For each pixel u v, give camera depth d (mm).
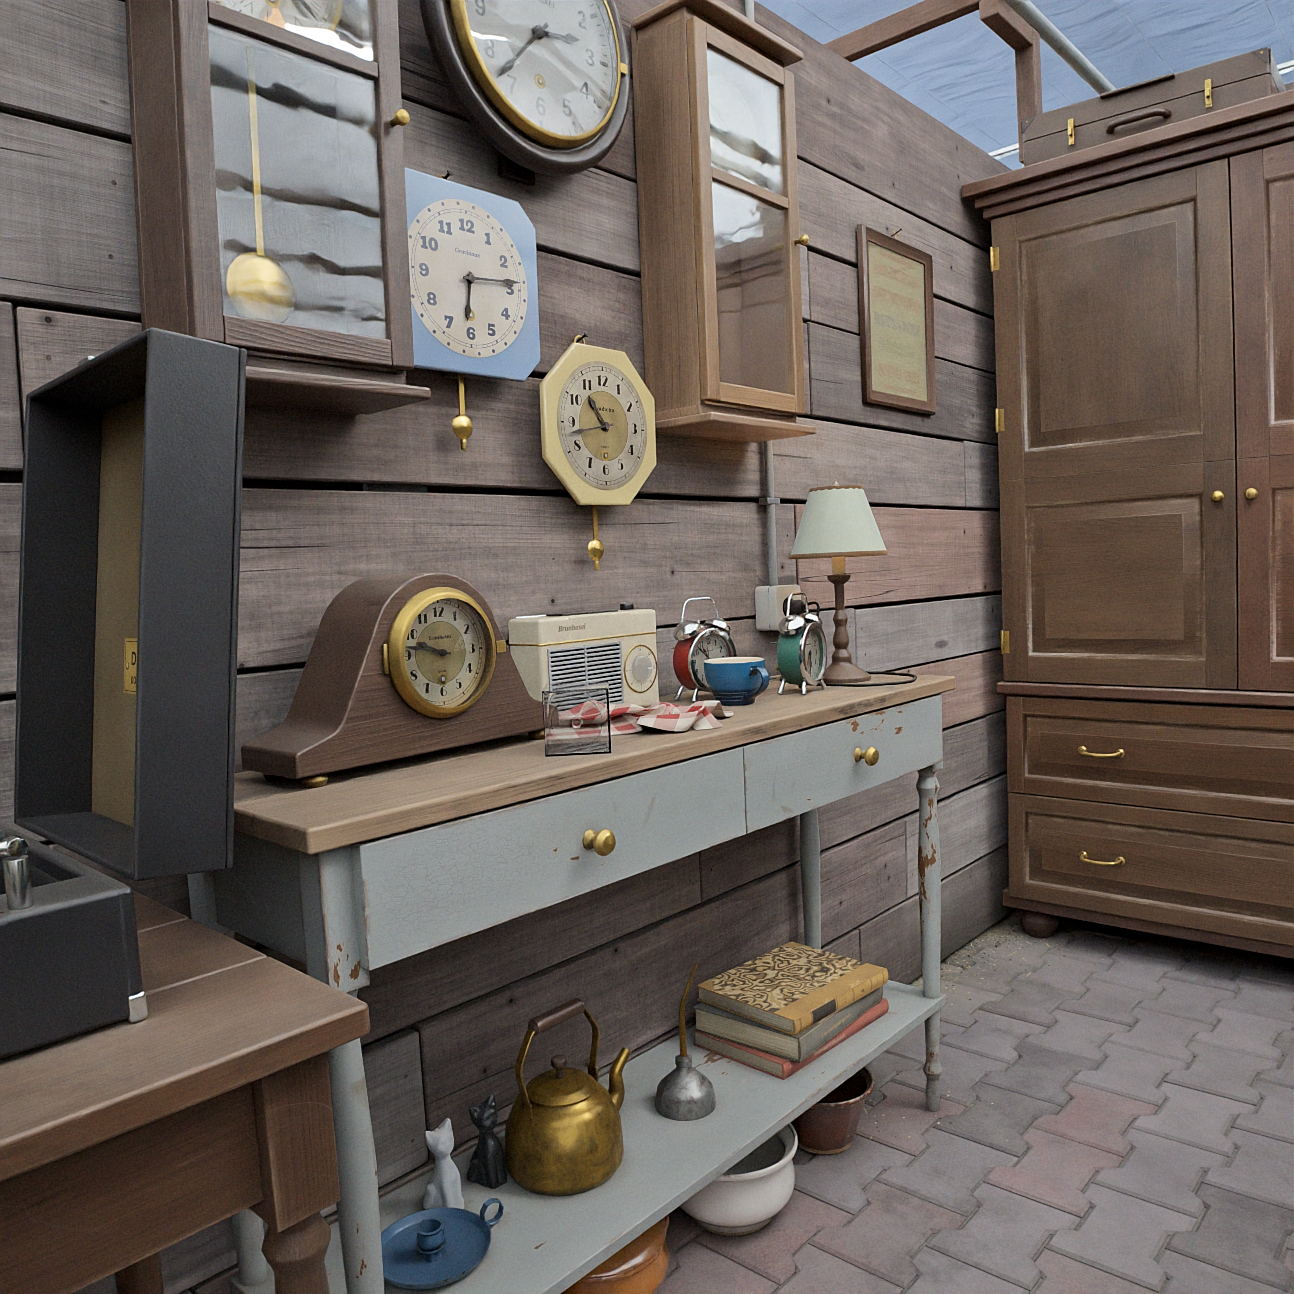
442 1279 1113
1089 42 3659
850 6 3380
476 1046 1407
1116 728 2399
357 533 1258
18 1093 608
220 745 752
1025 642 2527
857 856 2165
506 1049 1447
